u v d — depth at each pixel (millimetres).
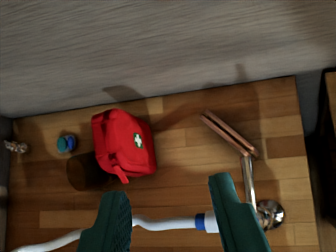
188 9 406
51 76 591
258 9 411
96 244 139
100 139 567
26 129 821
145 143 647
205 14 418
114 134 561
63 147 751
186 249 624
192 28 450
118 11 404
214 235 613
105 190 710
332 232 1243
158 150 689
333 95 578
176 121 690
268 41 495
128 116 616
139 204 677
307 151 1340
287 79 632
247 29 458
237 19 432
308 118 978
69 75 590
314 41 500
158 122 703
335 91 579
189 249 622
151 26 441
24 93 670
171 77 620
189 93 694
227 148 641
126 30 448
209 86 676
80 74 588
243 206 145
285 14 424
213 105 671
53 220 737
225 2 394
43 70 564
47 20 415
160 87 670
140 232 662
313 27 459
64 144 752
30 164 793
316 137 1168
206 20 432
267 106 633
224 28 454
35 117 820
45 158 782
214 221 441
